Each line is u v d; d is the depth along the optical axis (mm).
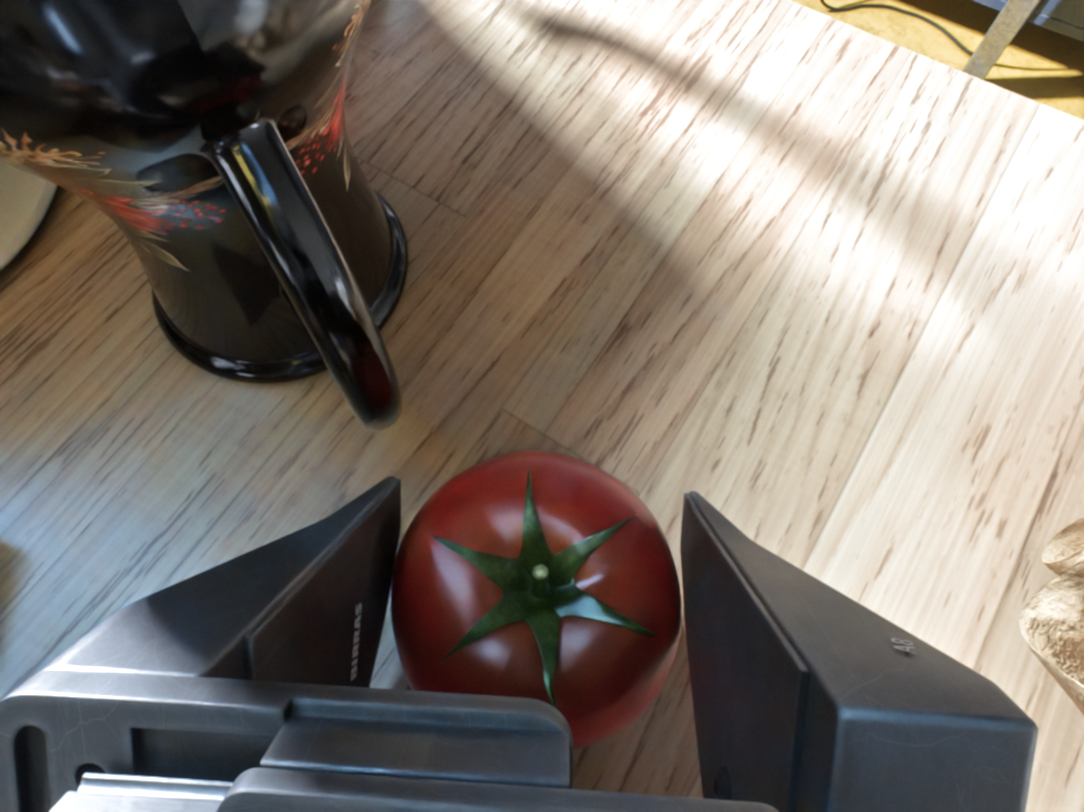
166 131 105
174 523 190
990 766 81
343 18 114
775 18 258
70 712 79
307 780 68
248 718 78
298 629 107
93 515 191
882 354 207
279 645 101
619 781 166
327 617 118
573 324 211
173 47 97
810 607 104
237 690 80
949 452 195
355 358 132
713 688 126
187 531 189
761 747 102
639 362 206
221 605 99
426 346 209
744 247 221
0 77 95
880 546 186
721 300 214
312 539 123
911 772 81
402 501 192
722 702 121
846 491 192
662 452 196
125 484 194
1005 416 199
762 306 213
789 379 204
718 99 244
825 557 185
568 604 137
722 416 200
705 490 192
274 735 78
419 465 195
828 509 190
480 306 214
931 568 184
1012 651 176
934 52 1506
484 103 244
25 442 199
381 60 252
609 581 139
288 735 76
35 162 115
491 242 222
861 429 198
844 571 184
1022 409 200
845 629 98
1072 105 1447
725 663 120
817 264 219
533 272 218
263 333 190
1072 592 158
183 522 190
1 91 97
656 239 222
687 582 148
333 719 79
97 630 92
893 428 198
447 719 79
